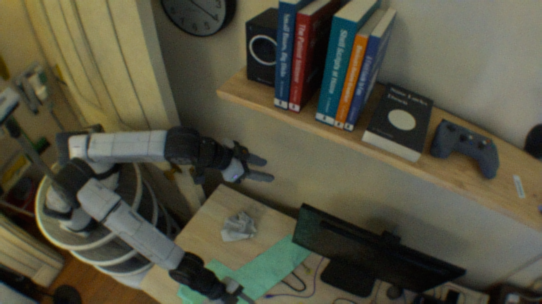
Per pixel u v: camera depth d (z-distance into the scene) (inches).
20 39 55.24
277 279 41.21
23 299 47.05
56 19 32.67
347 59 16.69
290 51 18.15
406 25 20.15
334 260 39.28
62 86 75.46
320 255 40.27
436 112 23.28
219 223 47.57
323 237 35.02
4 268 45.58
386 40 18.33
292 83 20.36
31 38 58.74
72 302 56.87
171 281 40.37
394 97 22.43
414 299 38.17
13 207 54.79
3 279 45.09
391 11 17.60
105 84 38.64
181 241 45.04
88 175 22.95
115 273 50.32
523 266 31.38
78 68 40.28
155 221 50.00
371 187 37.42
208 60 34.93
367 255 33.13
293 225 47.75
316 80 22.74
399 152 19.70
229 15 26.88
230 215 48.63
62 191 21.06
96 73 36.73
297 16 16.07
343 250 35.24
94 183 22.97
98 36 29.19
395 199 36.67
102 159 24.57
